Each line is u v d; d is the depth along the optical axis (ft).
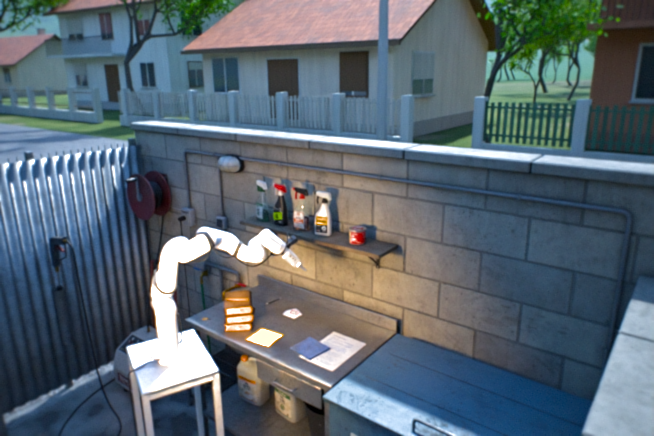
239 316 8.754
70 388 12.010
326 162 9.006
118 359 11.575
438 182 7.731
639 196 6.112
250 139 9.951
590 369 6.954
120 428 10.581
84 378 12.419
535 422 6.267
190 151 11.248
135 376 7.522
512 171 6.994
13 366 10.797
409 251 8.343
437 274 8.112
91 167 11.536
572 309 6.915
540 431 6.111
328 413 7.510
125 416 11.010
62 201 11.105
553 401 6.655
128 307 12.852
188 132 11.112
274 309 9.605
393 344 8.077
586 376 7.010
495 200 7.238
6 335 10.587
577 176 6.414
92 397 11.667
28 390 11.167
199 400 9.005
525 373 7.563
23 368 11.009
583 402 6.627
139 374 7.432
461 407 6.561
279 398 9.493
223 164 10.288
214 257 11.705
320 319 9.199
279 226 9.489
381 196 8.446
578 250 6.689
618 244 6.374
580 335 6.926
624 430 3.609
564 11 77.442
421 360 7.626
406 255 8.398
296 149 9.378
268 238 7.775
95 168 11.601
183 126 11.513
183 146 11.478
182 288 12.848
